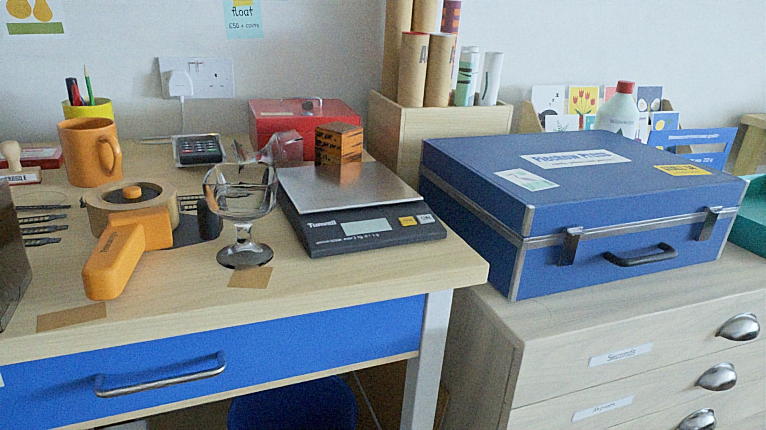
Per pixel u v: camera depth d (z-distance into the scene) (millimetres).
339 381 1011
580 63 1396
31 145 958
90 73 980
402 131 1022
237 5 1025
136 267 591
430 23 1073
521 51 1312
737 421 1045
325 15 1096
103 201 633
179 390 595
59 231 658
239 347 601
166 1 977
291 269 608
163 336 522
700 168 893
